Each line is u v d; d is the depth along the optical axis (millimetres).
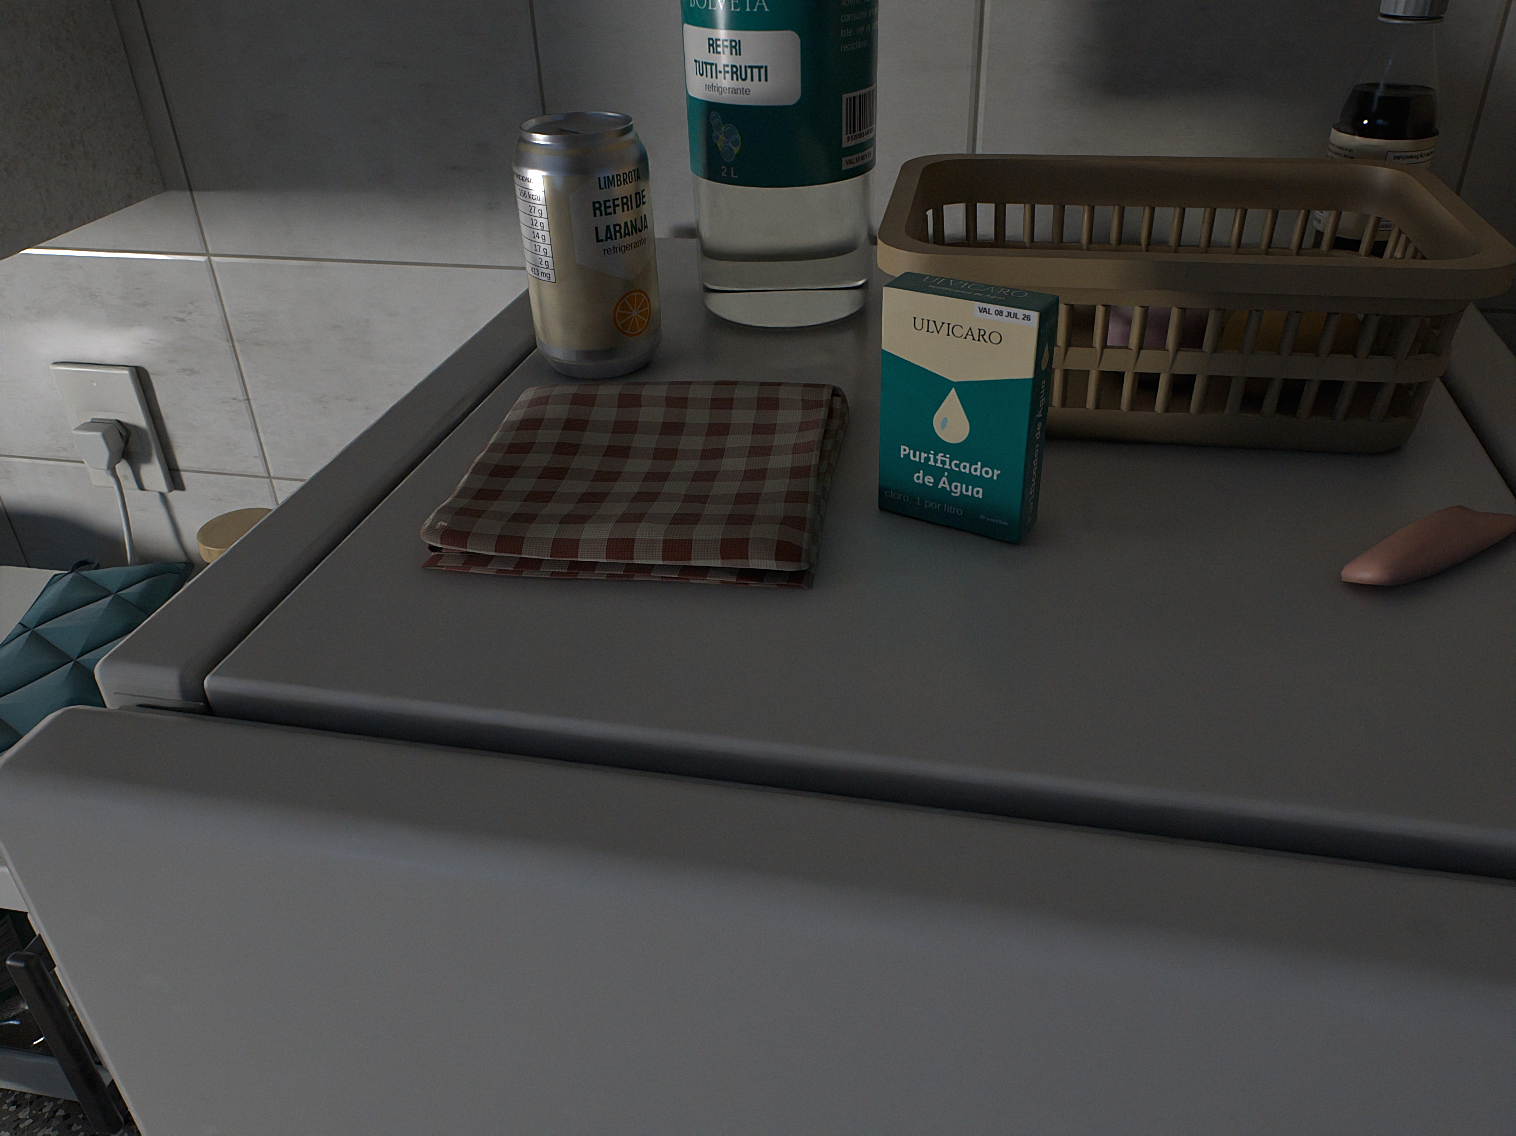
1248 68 744
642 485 504
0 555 1198
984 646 419
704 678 407
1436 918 312
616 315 605
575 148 564
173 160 931
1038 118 784
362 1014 390
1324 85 740
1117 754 369
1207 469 525
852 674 407
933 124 800
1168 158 624
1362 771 360
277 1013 400
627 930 340
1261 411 526
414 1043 392
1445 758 364
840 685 402
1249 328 503
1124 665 407
